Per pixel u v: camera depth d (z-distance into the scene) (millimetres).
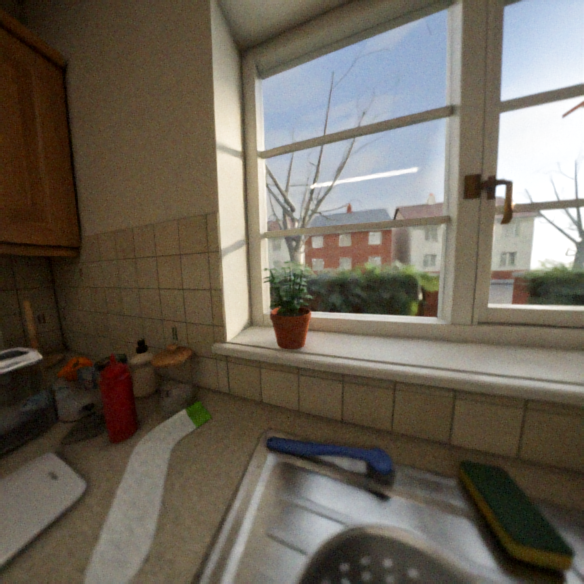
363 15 455
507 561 202
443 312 493
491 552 210
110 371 363
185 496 279
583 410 274
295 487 292
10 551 207
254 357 452
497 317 444
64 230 655
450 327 462
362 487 287
